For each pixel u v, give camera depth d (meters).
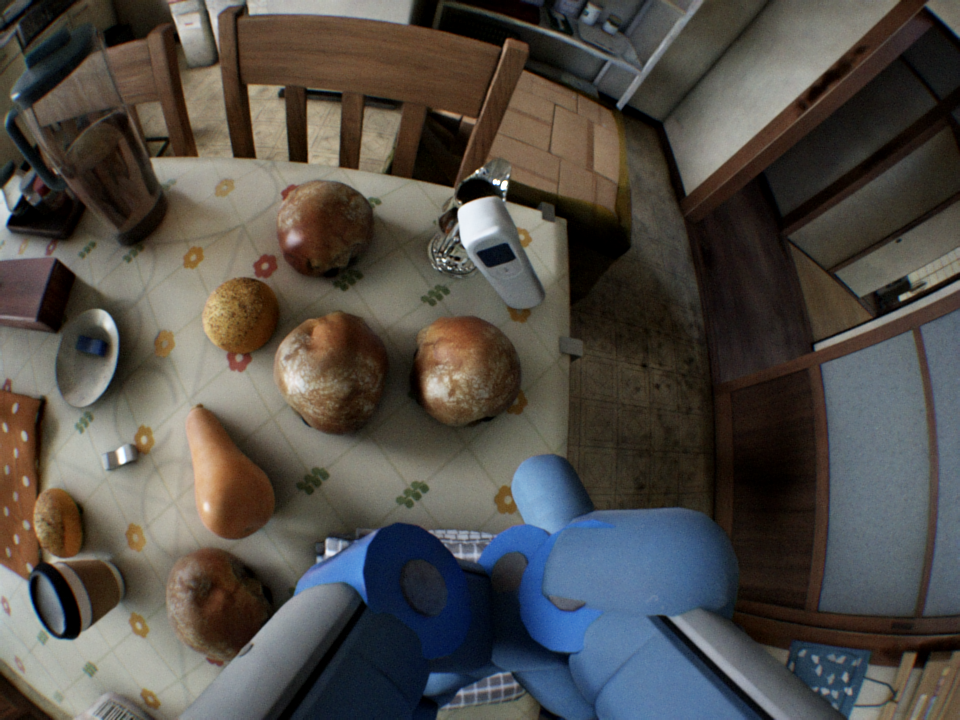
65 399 0.224
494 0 1.046
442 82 0.375
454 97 0.394
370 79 0.370
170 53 0.261
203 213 0.329
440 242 0.382
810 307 1.888
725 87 1.228
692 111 1.496
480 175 0.308
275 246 0.343
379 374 0.297
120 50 0.215
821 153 1.532
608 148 0.891
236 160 0.354
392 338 0.352
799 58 0.752
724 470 1.231
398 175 0.519
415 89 0.385
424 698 0.051
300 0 0.774
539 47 1.463
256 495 0.237
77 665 0.151
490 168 0.304
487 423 0.354
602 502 1.114
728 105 1.233
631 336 1.309
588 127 0.896
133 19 0.866
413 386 0.320
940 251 1.272
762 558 0.948
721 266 1.611
